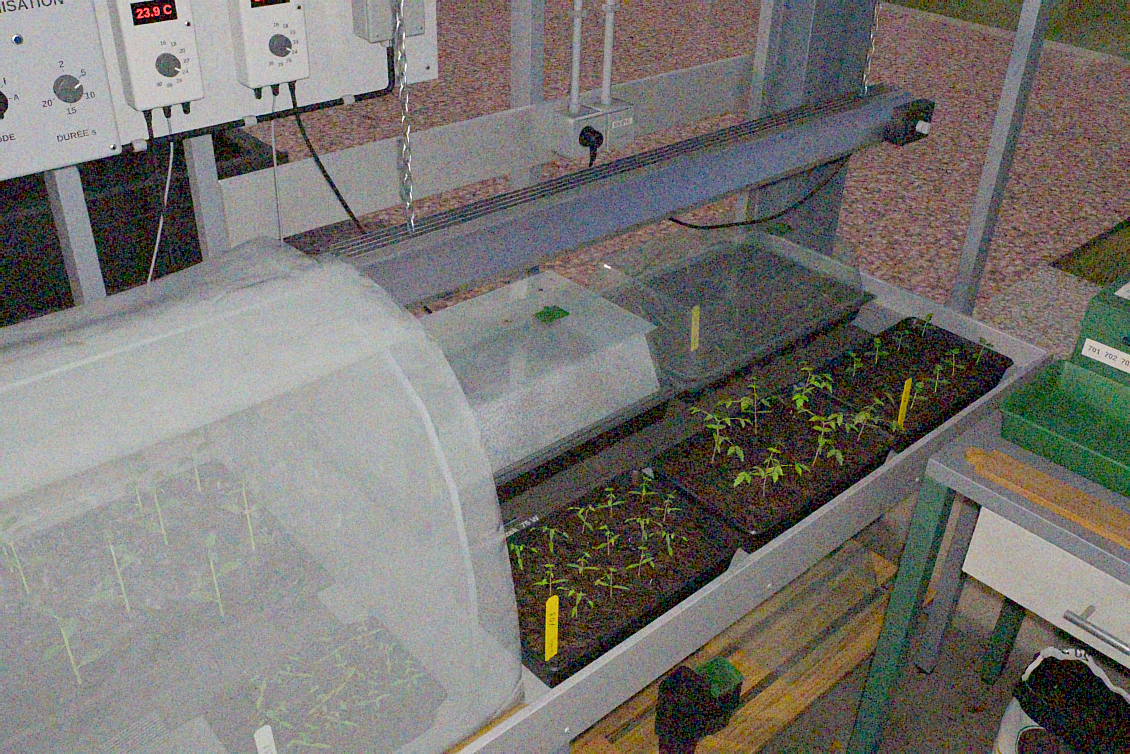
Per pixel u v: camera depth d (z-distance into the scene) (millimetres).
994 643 2195
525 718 1142
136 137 1282
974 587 2311
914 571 1568
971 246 2052
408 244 1235
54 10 1088
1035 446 1482
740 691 1843
